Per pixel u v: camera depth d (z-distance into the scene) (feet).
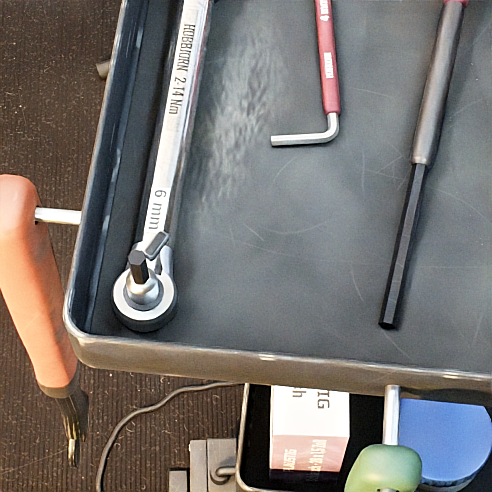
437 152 1.646
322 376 1.439
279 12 1.758
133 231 1.587
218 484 4.050
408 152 1.646
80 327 1.509
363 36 1.738
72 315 1.447
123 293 1.491
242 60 1.717
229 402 4.839
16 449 4.744
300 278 1.555
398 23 1.749
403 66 1.713
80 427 2.322
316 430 2.190
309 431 2.190
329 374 1.430
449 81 1.663
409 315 1.531
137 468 4.710
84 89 5.550
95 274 1.556
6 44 5.669
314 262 1.566
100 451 4.741
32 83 5.565
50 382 2.022
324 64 1.689
